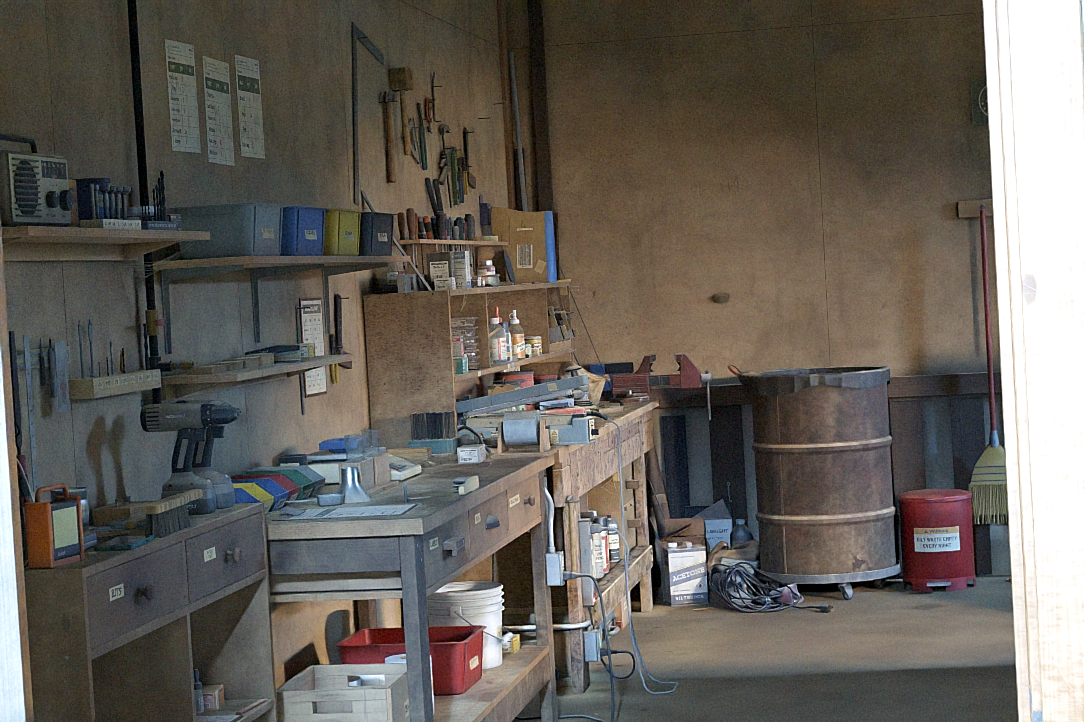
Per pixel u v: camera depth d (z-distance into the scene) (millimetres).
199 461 5119
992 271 9597
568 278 9933
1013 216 1956
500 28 9831
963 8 9568
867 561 9175
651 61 9822
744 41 9744
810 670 7672
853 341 9718
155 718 4667
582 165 9899
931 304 9650
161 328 5416
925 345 9663
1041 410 1947
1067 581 1950
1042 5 1931
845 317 9719
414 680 5266
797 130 9720
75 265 4898
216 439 5780
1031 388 1948
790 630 8532
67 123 4894
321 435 6746
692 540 9595
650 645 8376
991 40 2000
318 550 5294
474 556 5896
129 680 4673
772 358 9785
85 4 5034
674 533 9489
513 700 6311
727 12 9751
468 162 9008
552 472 7317
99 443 4984
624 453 8713
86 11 5038
